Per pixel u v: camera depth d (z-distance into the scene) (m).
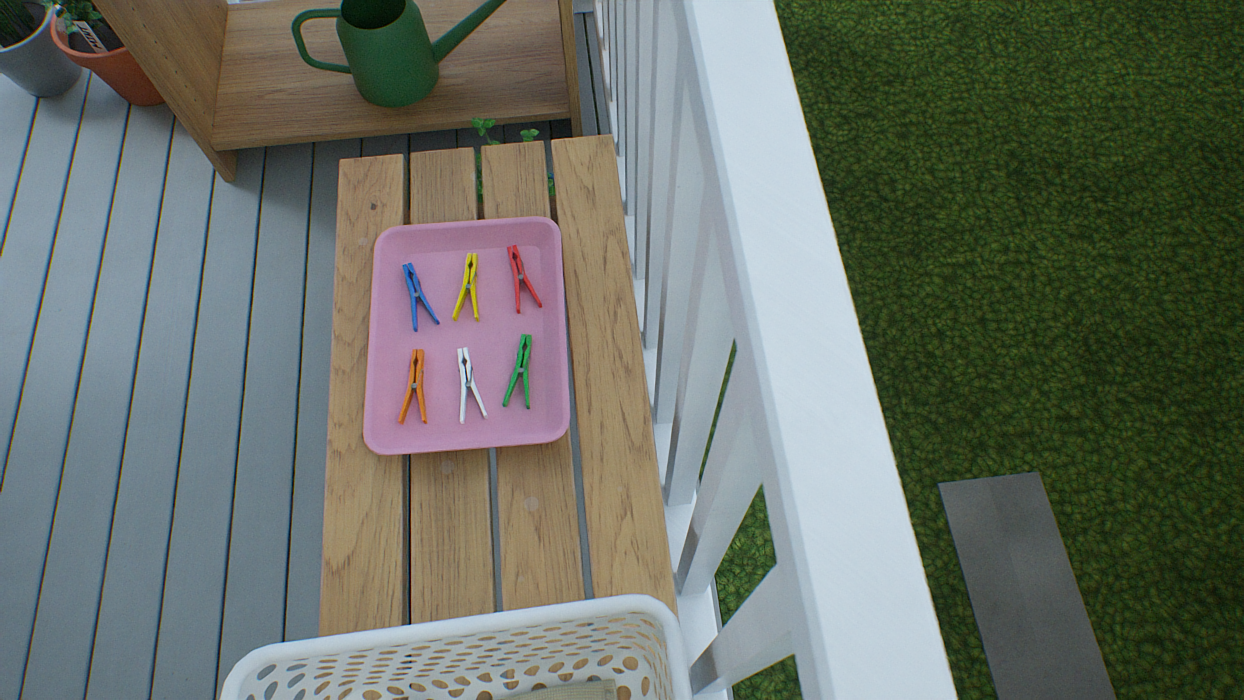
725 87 0.435
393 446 0.798
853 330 0.373
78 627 1.178
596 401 0.835
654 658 0.670
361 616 0.745
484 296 0.884
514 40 1.530
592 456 0.810
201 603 1.193
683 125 0.598
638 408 0.831
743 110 0.428
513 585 0.757
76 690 1.143
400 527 0.780
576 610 0.556
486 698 0.716
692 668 0.994
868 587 0.324
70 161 1.537
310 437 1.301
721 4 0.461
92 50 1.472
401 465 0.807
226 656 1.162
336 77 1.491
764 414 0.363
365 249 0.913
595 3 1.523
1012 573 1.210
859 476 0.344
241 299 1.408
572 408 1.322
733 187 0.407
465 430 0.818
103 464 1.283
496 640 0.612
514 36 1.534
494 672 0.716
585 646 0.734
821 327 0.374
